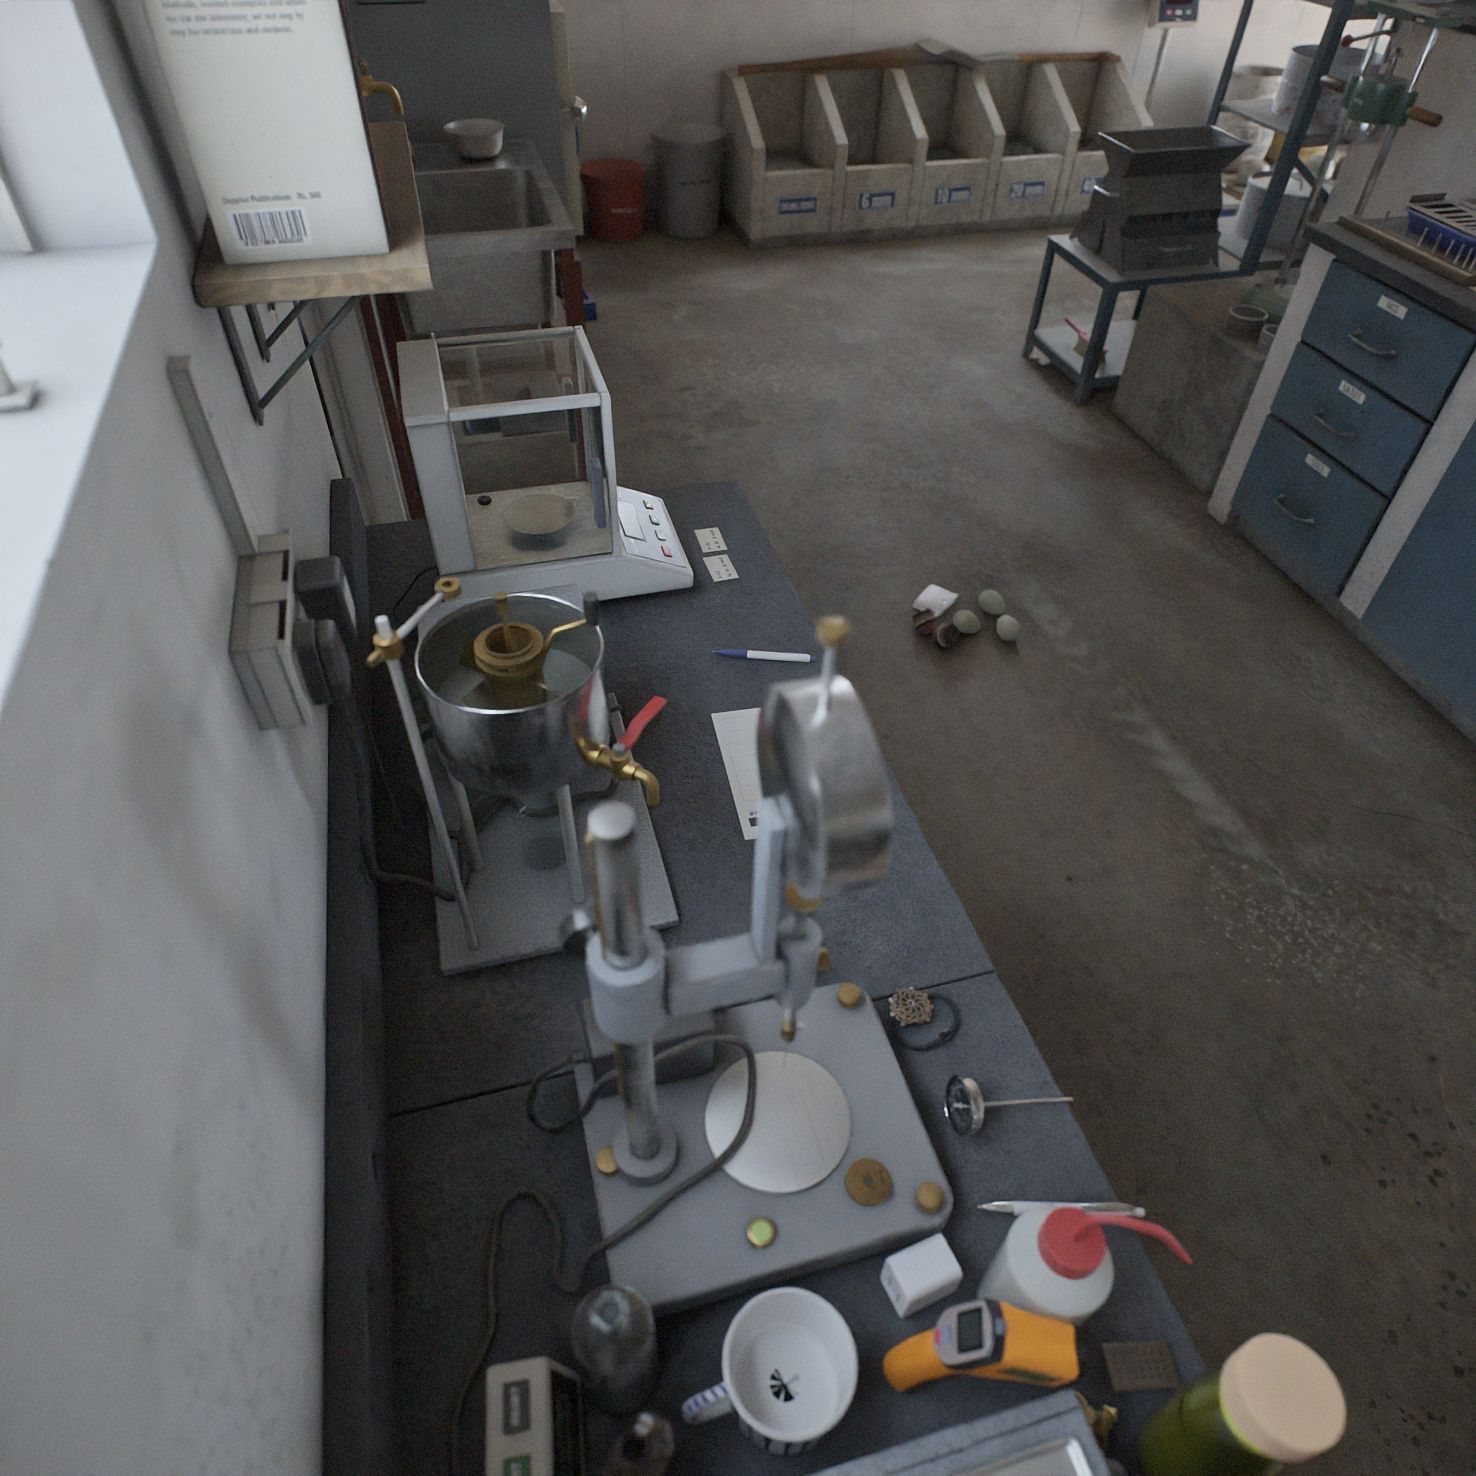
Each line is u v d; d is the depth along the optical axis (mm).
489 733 852
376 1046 912
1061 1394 683
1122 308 4418
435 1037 960
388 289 905
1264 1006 1982
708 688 1319
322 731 1091
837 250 4845
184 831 609
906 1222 805
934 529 3153
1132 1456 737
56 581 493
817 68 4719
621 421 3604
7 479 541
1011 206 5021
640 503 1508
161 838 570
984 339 4160
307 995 827
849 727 517
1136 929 2104
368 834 995
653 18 4551
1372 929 2116
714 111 4874
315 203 876
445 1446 732
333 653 815
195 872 615
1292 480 2872
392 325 3299
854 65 4740
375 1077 883
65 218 765
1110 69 5074
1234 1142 1787
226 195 854
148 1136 484
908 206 4886
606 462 1264
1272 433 2913
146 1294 453
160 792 581
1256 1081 1870
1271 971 2039
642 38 4592
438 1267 817
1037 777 2407
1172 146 3483
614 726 1236
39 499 528
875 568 2999
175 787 607
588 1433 740
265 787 814
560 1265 820
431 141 3021
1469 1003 1996
